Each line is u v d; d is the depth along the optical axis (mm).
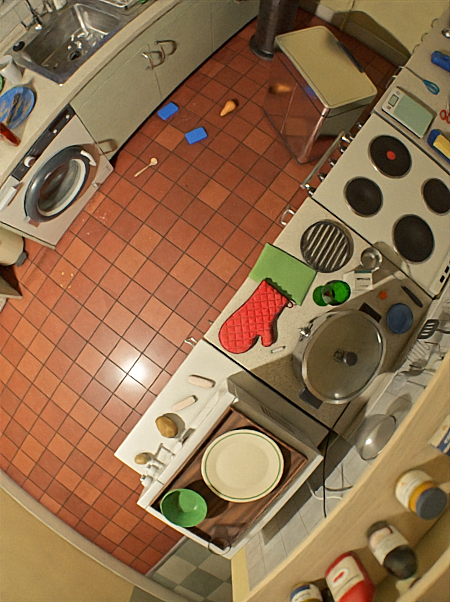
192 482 1018
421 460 594
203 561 2100
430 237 1278
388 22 1903
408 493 532
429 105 1302
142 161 2198
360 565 534
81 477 2121
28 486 2115
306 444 1052
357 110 1621
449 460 595
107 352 2153
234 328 1235
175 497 1004
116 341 2156
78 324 2159
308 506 1101
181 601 2019
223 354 1325
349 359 1024
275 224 2185
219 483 1007
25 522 1853
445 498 489
